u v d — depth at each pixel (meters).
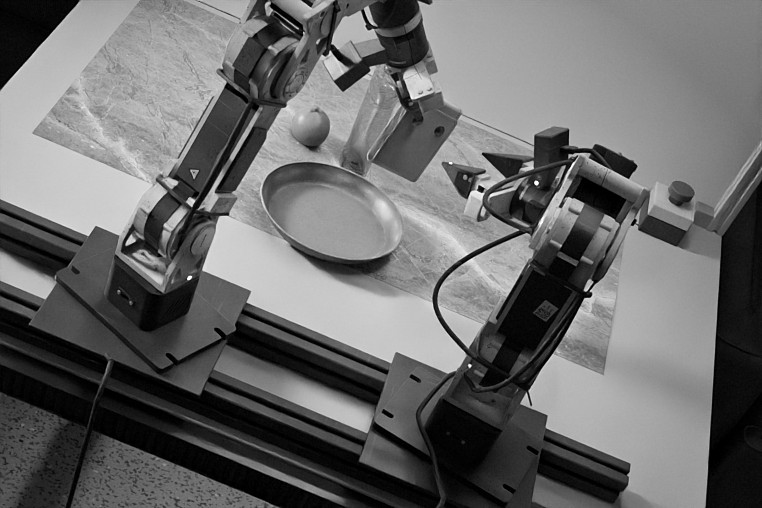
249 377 1.566
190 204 1.398
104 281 1.515
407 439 1.500
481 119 2.105
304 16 1.281
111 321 1.476
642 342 1.857
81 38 1.917
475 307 1.789
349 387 1.592
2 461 2.486
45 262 1.575
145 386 1.490
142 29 1.981
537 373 1.431
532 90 2.049
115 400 1.480
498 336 1.419
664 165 2.081
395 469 1.475
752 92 1.964
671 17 1.916
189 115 1.874
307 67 1.347
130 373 1.487
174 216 1.394
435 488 1.475
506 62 2.027
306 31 1.299
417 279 1.790
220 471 1.495
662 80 1.985
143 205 1.403
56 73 1.843
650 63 1.972
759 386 2.493
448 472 1.494
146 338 1.475
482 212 1.532
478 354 1.418
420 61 1.535
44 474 2.497
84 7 1.973
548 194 1.546
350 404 1.590
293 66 1.322
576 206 1.262
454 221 1.906
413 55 1.524
